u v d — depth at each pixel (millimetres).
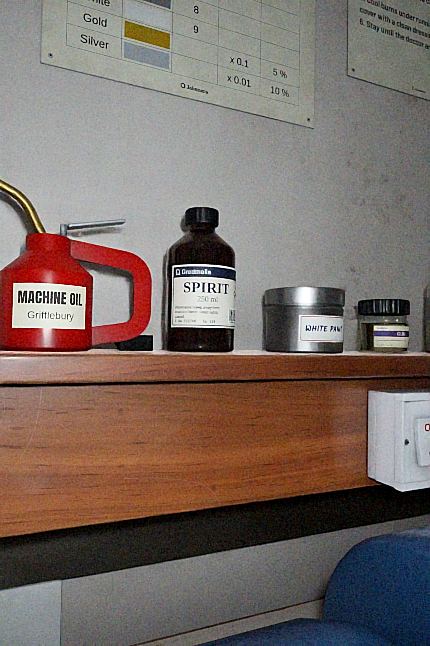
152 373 353
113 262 427
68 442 358
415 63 759
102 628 542
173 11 591
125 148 565
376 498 678
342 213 695
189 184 597
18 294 368
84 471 363
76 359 331
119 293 558
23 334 367
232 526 584
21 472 345
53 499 353
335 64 696
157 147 581
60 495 355
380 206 726
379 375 443
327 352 475
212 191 610
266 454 428
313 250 673
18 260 381
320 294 472
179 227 591
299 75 667
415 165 757
